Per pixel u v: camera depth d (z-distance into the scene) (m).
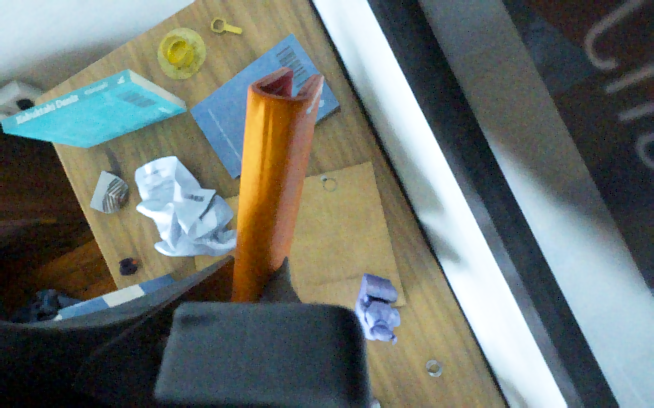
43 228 1.139
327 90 0.440
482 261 0.241
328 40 0.454
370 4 0.141
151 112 0.457
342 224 0.454
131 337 0.073
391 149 0.399
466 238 0.255
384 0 0.128
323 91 0.441
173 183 0.492
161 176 0.489
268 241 0.106
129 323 0.074
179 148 0.490
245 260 0.110
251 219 0.101
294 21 0.459
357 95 0.464
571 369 0.123
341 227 0.454
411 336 0.449
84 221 1.263
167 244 0.480
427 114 0.136
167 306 0.089
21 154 1.077
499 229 0.125
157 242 0.500
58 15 0.818
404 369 0.452
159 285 0.463
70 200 1.177
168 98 0.439
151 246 0.502
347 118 0.453
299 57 0.444
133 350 0.074
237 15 0.471
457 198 0.228
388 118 0.330
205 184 0.486
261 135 0.087
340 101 0.453
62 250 1.554
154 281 0.461
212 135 0.466
